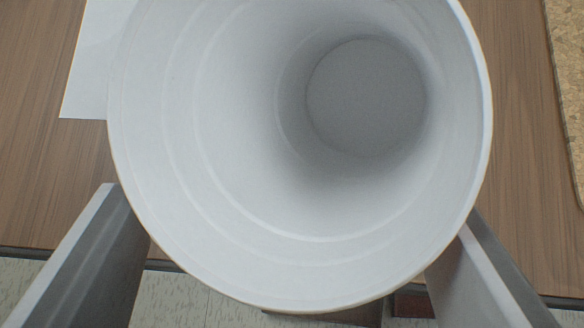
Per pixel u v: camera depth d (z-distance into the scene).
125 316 0.107
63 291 0.084
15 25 0.311
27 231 0.268
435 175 0.112
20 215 0.271
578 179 0.250
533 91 0.271
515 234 0.247
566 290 0.238
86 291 0.087
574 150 0.255
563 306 0.239
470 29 0.084
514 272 0.087
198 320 1.004
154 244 0.260
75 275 0.088
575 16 0.279
